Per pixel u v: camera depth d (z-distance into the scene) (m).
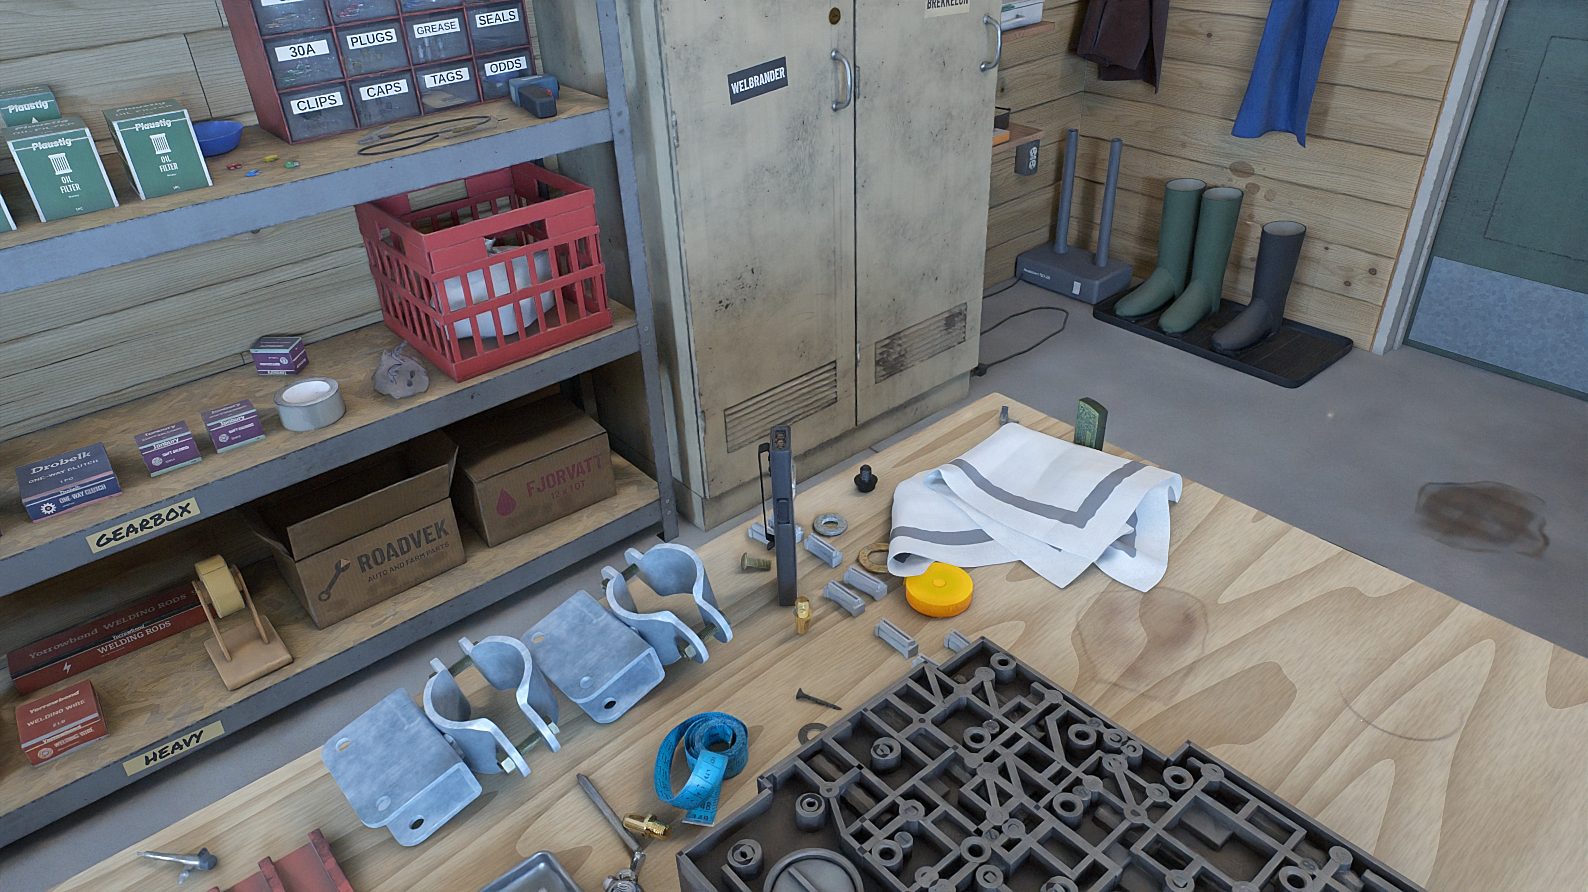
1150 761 0.601
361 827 0.626
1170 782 0.578
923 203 2.366
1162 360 2.963
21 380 1.742
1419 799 0.614
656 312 2.144
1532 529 2.251
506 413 2.273
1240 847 0.556
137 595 2.006
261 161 1.625
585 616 0.715
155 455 1.628
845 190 2.189
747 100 1.933
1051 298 3.345
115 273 1.771
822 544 0.821
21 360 1.731
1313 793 0.621
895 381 2.555
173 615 1.936
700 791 0.603
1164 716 0.676
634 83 1.886
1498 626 0.734
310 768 0.667
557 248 2.087
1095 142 3.388
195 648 1.918
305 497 2.052
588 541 2.179
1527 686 0.685
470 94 1.901
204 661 1.887
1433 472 2.445
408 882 0.593
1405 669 0.702
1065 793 0.575
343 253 2.009
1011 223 3.374
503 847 0.611
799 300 2.227
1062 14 3.134
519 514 2.148
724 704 0.700
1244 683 0.697
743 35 1.871
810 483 2.507
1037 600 0.776
